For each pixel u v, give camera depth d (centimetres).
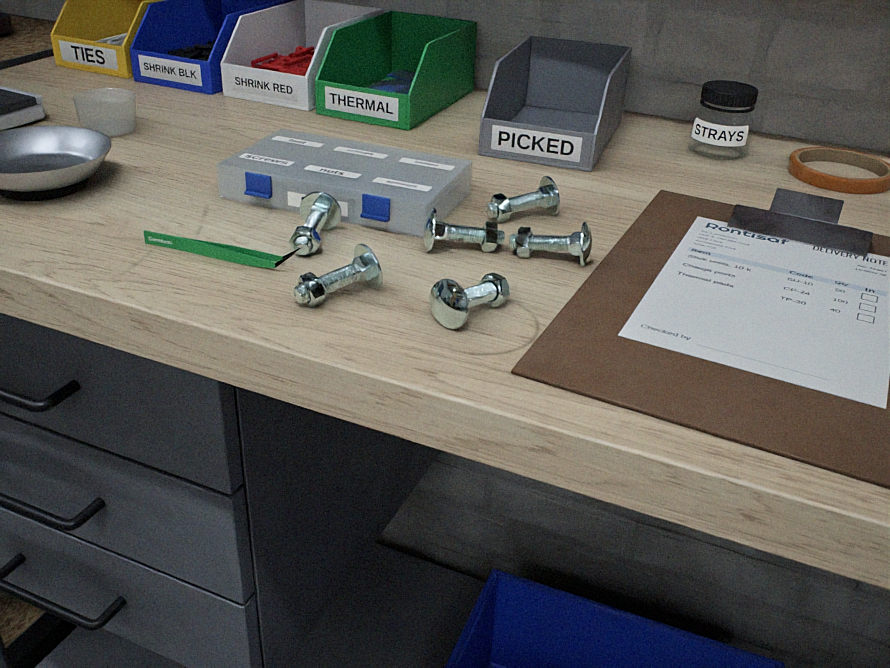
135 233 61.8
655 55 89.5
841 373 48.9
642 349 50.4
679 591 121.2
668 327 52.6
